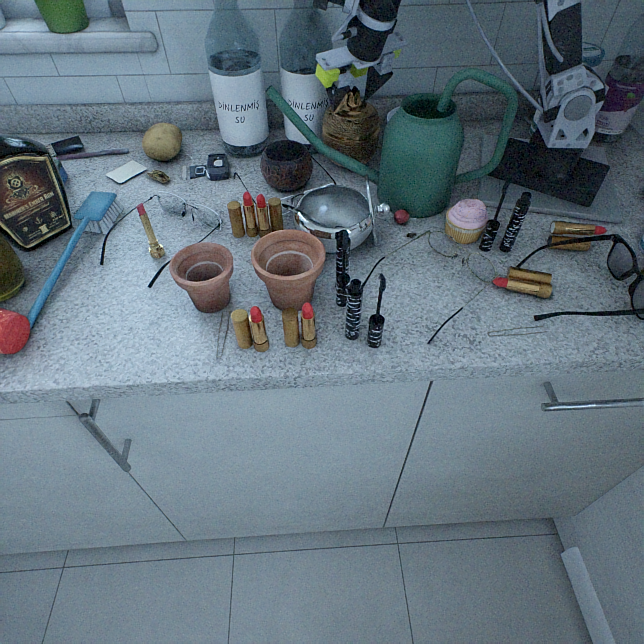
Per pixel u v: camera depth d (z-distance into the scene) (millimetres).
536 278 635
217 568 1234
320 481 908
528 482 982
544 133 749
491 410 720
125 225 736
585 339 589
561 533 1273
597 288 645
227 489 910
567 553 1221
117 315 616
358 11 637
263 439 750
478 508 1103
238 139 829
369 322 550
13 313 560
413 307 624
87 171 833
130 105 886
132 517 1000
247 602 1184
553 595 1194
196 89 881
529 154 768
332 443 778
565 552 1230
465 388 662
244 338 564
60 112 886
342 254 590
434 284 651
